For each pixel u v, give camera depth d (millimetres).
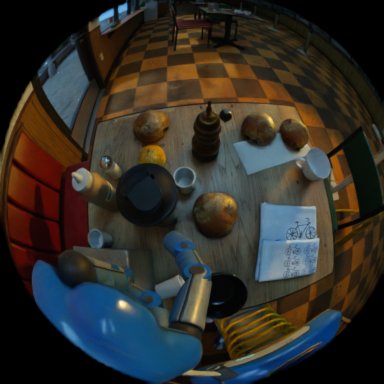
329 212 453
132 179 274
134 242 424
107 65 1461
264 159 492
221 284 388
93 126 1402
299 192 469
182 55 1722
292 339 157
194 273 109
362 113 1722
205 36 1948
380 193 393
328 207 457
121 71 1650
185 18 2430
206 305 88
